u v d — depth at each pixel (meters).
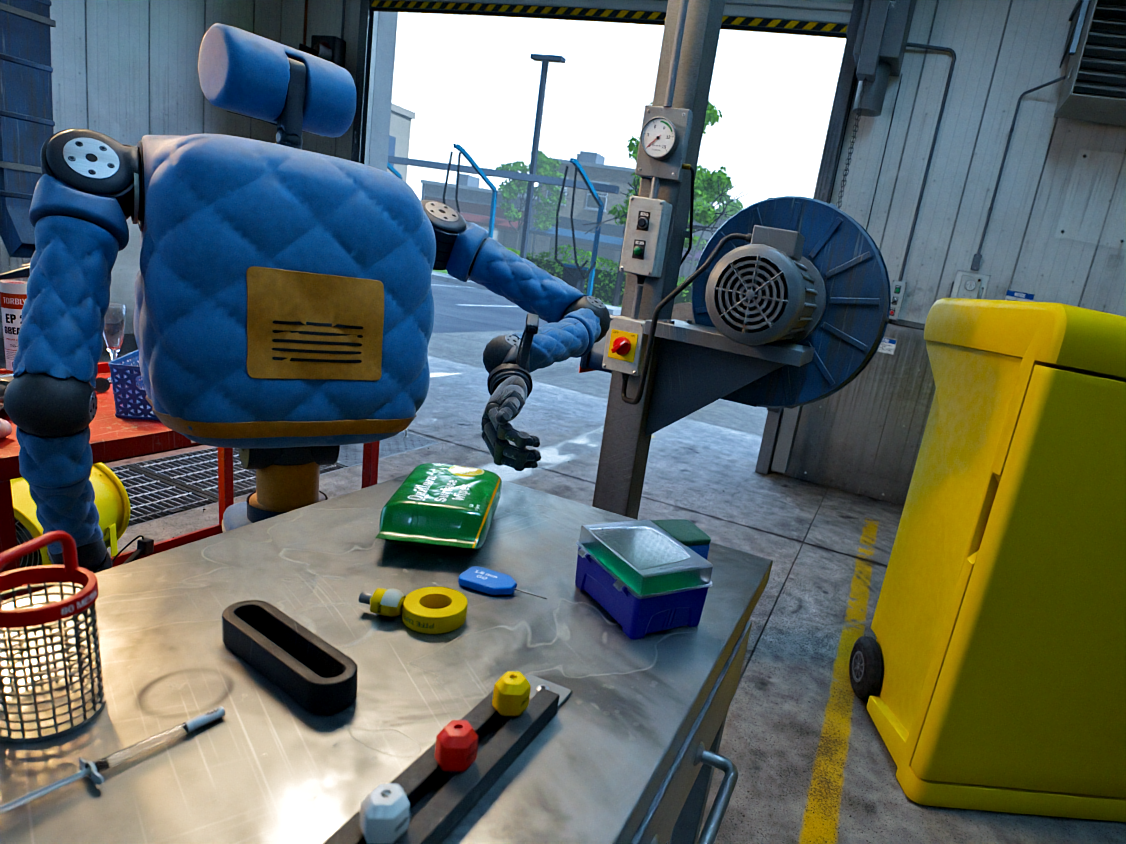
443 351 7.222
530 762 0.440
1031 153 3.806
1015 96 3.773
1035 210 3.860
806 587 2.918
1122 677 1.629
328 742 0.424
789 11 3.993
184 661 0.471
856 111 3.886
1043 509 1.495
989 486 1.573
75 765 0.368
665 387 1.977
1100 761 1.695
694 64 1.710
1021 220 3.895
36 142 3.078
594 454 4.358
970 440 1.713
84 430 0.844
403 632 0.557
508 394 0.869
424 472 0.791
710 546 0.863
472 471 0.823
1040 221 3.863
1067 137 3.731
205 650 0.487
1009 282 3.984
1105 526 1.515
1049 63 3.683
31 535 1.664
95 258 0.838
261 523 0.700
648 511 3.498
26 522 1.608
